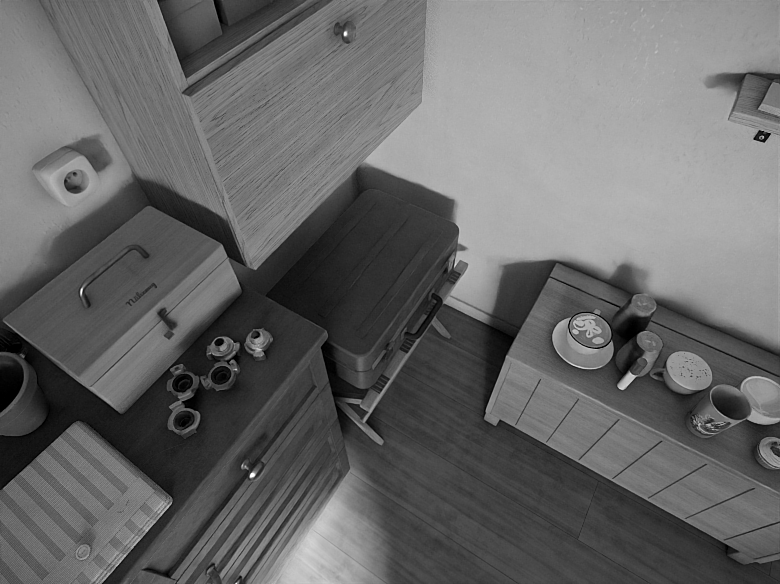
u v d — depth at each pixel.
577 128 1.098
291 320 0.837
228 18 0.703
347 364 1.178
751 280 1.128
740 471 1.057
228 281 0.822
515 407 1.424
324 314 1.189
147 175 0.869
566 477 1.497
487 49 1.082
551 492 1.472
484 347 1.767
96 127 0.801
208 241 0.773
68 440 0.697
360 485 1.490
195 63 0.652
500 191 1.348
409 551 1.384
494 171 1.311
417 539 1.401
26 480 0.665
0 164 0.703
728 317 1.233
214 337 0.819
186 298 0.750
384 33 0.944
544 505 1.451
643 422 1.124
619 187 1.144
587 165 1.149
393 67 1.028
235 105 0.695
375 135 1.088
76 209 0.832
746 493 1.114
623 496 1.463
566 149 1.149
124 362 0.695
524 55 1.047
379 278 1.255
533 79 1.073
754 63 0.840
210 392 0.760
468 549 1.385
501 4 0.999
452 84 1.193
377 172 1.571
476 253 1.586
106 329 0.679
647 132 1.020
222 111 0.679
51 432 0.725
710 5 0.818
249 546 0.987
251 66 0.690
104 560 0.607
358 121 1.001
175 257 0.754
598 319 1.203
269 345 0.808
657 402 1.152
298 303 1.212
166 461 0.698
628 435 1.208
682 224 1.123
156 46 0.585
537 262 1.464
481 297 1.739
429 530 1.415
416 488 1.483
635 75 0.956
